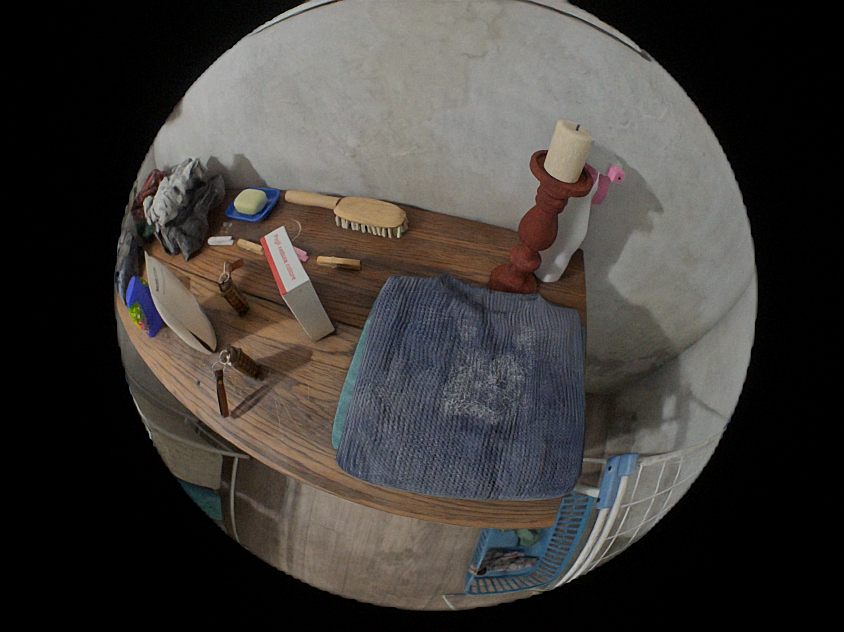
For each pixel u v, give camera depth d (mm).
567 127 231
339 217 504
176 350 366
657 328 692
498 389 294
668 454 280
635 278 563
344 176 525
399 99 372
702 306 546
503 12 208
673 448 598
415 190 525
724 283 441
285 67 314
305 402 362
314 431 343
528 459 245
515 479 236
